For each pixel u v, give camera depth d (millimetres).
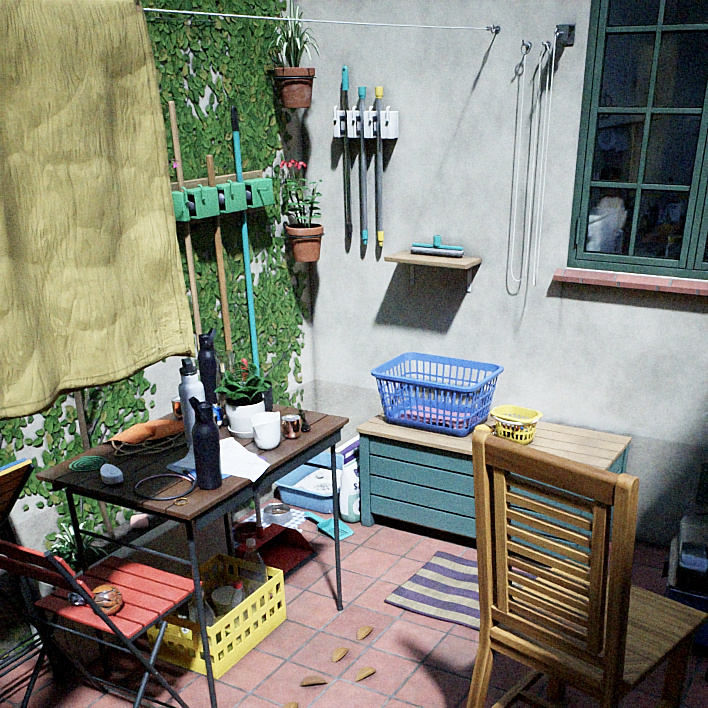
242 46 3076
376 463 3500
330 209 3580
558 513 1832
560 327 3313
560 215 3128
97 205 1639
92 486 2322
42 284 1620
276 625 3001
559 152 3034
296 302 3729
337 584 3042
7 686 2725
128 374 1819
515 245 3259
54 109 1516
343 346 3849
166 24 2756
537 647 2096
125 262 1767
